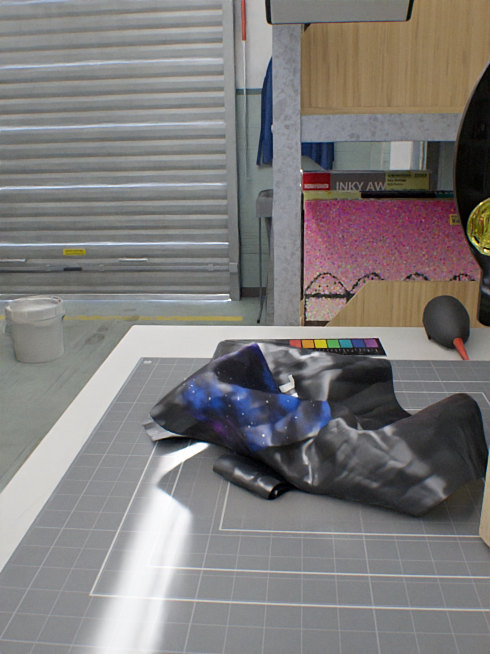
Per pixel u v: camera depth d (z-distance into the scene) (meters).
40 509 0.486
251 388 0.525
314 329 0.880
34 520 0.439
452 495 0.456
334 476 0.444
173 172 3.547
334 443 0.450
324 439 0.459
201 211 3.591
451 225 1.108
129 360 0.783
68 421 0.628
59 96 3.478
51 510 0.449
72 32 3.375
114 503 0.457
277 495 0.458
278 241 0.880
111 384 0.713
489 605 0.351
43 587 0.374
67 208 3.649
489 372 0.670
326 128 0.831
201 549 0.406
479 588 0.365
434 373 0.671
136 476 0.491
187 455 0.520
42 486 0.516
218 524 0.431
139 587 0.373
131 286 3.760
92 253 3.711
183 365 0.708
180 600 0.362
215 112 3.433
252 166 3.553
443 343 0.786
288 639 0.333
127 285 3.760
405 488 0.422
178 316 3.454
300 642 0.331
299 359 0.597
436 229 1.111
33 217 3.688
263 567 0.388
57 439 0.593
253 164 3.549
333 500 0.455
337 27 0.852
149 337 0.862
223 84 3.384
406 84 0.869
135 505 0.454
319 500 0.455
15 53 3.433
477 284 0.946
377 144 3.163
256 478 0.460
